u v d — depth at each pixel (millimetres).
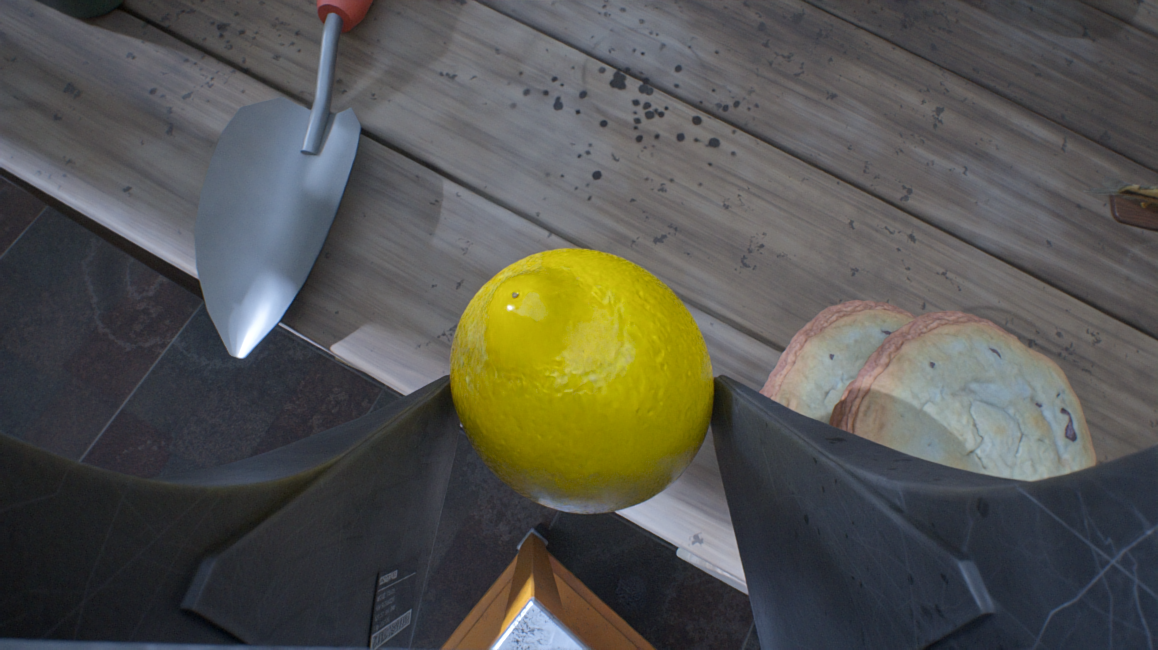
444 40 333
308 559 70
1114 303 316
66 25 318
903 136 338
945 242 319
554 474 113
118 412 1059
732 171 322
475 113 321
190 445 1052
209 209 269
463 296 289
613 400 106
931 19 368
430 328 283
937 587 56
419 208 301
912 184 329
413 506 109
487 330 109
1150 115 359
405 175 306
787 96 340
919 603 59
